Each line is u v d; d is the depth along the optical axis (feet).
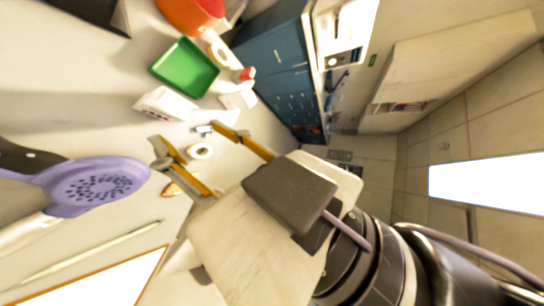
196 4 0.600
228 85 1.139
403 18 3.051
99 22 0.513
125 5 0.580
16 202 0.460
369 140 9.991
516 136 2.963
